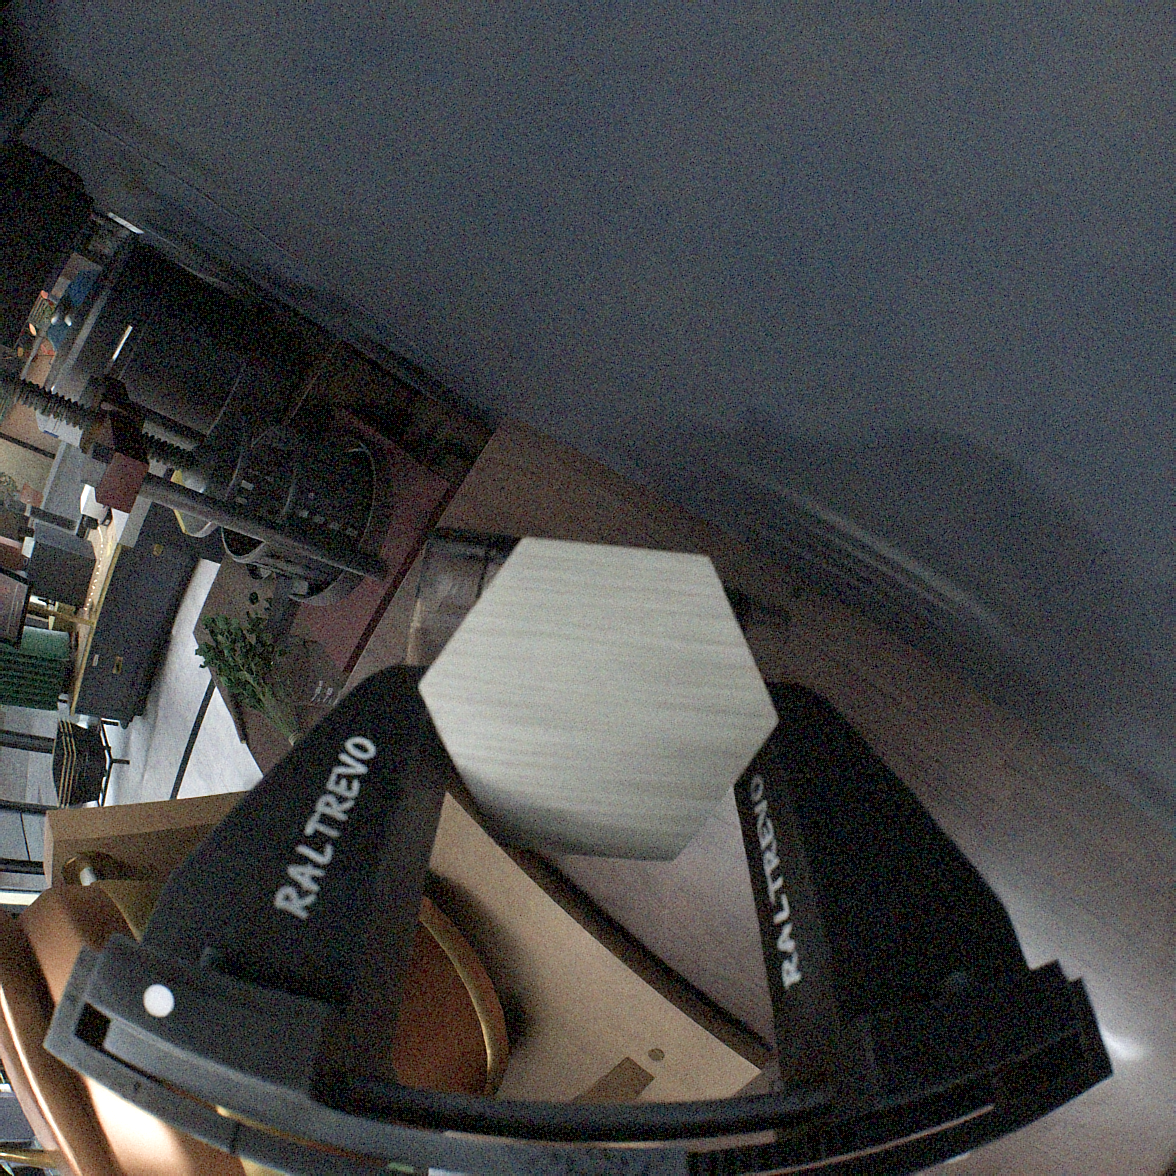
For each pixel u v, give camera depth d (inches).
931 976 2.33
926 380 2.34
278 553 16.49
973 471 2.76
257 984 2.13
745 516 8.39
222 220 8.55
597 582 3.83
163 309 16.81
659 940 9.79
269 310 28.75
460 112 2.23
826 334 2.59
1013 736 7.92
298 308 19.36
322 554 15.74
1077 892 6.57
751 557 10.79
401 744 3.74
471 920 10.48
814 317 2.51
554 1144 6.08
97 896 4.96
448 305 6.59
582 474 12.89
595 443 10.57
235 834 2.91
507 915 10.17
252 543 18.46
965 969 2.13
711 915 9.51
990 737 8.11
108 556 76.90
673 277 2.99
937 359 2.13
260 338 21.59
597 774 3.76
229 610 31.28
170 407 18.88
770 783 3.88
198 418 20.13
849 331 2.42
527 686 3.79
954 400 2.31
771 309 2.70
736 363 3.64
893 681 9.13
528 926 9.93
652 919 9.96
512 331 6.21
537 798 3.75
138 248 15.60
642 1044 8.38
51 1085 2.12
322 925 2.52
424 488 18.17
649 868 10.25
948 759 8.38
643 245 2.81
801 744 3.95
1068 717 5.51
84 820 6.87
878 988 2.32
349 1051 2.04
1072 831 6.95
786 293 2.47
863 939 2.60
